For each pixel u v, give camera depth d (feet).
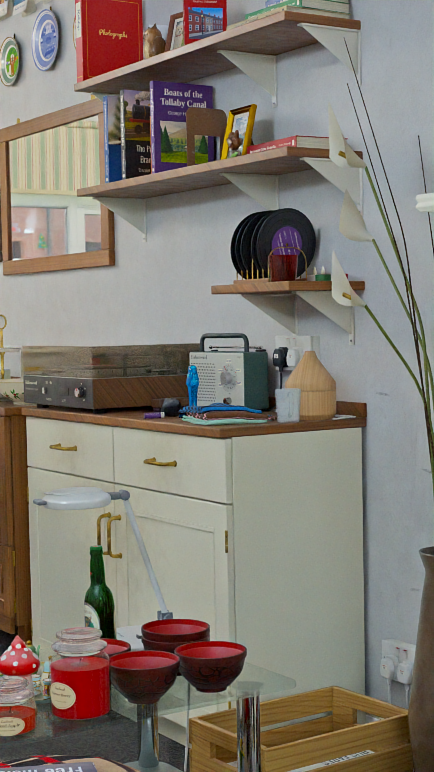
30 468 12.341
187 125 11.247
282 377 11.156
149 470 10.478
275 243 10.374
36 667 7.074
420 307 9.675
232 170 10.632
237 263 10.653
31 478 12.330
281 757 8.575
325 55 10.471
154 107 11.455
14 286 15.578
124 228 13.308
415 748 8.774
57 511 11.900
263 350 11.069
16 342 15.602
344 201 9.428
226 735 8.848
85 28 12.397
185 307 12.403
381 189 9.979
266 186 11.029
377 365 10.112
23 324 15.417
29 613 12.601
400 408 9.912
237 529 9.622
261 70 10.963
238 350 11.693
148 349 13.016
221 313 11.894
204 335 11.501
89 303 14.013
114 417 10.846
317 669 10.061
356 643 10.258
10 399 12.836
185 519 10.053
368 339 10.188
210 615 9.817
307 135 10.714
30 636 12.672
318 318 10.703
